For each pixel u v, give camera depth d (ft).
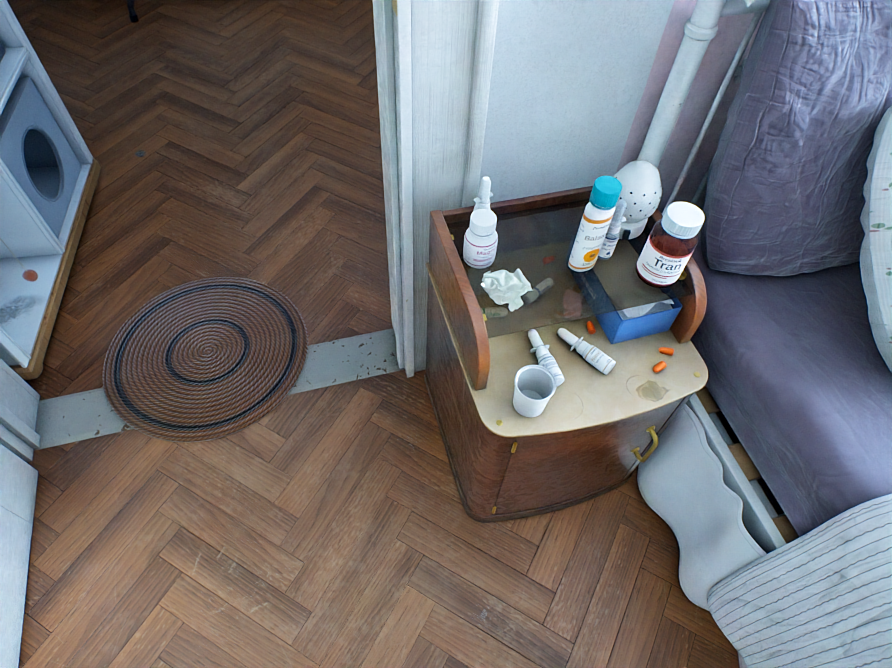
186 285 5.268
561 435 3.055
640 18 2.874
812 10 2.580
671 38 3.009
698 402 3.534
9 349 4.234
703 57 3.161
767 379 3.064
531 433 2.940
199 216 5.809
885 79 2.737
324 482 4.321
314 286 5.346
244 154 6.379
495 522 4.197
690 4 2.882
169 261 5.455
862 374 3.049
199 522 4.083
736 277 3.415
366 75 7.349
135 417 4.482
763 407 3.093
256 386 4.674
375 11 2.903
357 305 5.238
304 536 4.054
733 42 3.138
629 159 3.630
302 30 7.913
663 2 2.839
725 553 3.304
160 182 6.073
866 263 2.899
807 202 3.006
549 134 3.300
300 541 4.033
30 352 4.496
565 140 3.369
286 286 5.334
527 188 3.594
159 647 3.633
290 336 4.982
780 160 2.859
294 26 7.966
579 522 4.181
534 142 3.317
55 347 4.867
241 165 6.275
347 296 5.293
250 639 3.677
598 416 3.008
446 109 2.914
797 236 3.112
